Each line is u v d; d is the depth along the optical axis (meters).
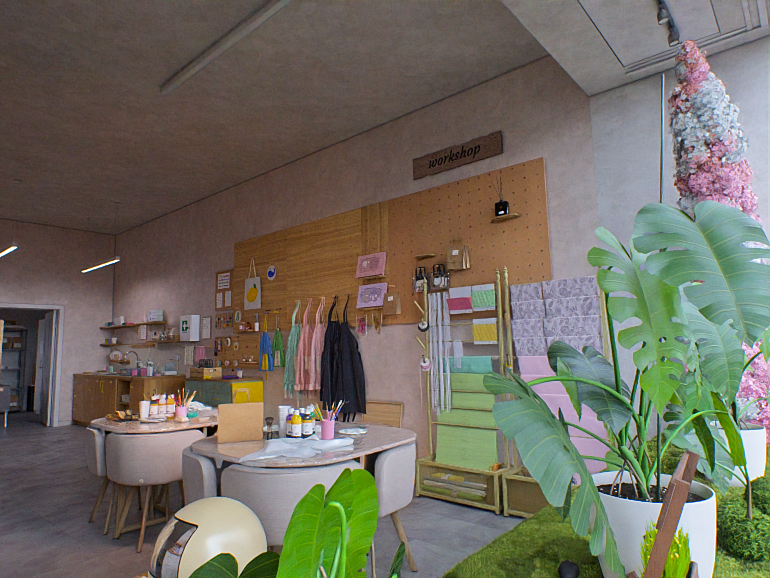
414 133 4.811
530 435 0.734
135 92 4.364
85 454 6.131
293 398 5.616
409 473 2.618
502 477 3.586
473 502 3.736
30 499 4.270
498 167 4.175
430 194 4.580
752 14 2.815
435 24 3.541
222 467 2.891
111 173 6.311
